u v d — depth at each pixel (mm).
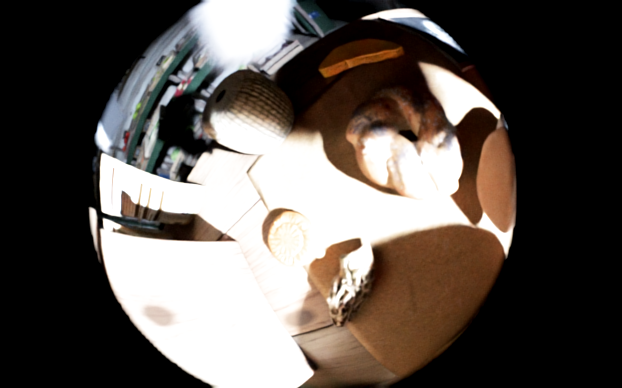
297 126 173
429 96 90
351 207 136
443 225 98
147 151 1054
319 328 133
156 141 1052
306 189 158
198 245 142
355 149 131
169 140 1777
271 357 102
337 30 173
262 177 184
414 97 94
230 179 211
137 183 144
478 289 59
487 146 58
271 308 154
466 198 89
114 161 102
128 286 51
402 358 76
